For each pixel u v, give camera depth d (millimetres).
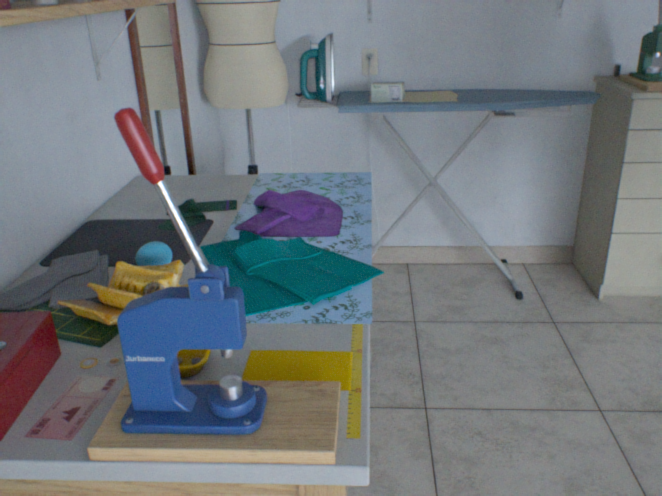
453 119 2851
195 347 750
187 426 767
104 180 1656
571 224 3023
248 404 781
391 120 2867
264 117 2893
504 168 2930
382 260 3142
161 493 822
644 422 1998
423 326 2574
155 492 822
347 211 1537
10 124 1226
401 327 2572
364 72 2783
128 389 859
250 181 1789
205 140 2665
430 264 3120
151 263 1218
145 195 1697
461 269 3058
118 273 1126
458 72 2767
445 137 2886
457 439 1947
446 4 2657
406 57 2753
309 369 925
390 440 1951
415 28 2702
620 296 2765
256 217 1489
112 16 1711
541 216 3015
